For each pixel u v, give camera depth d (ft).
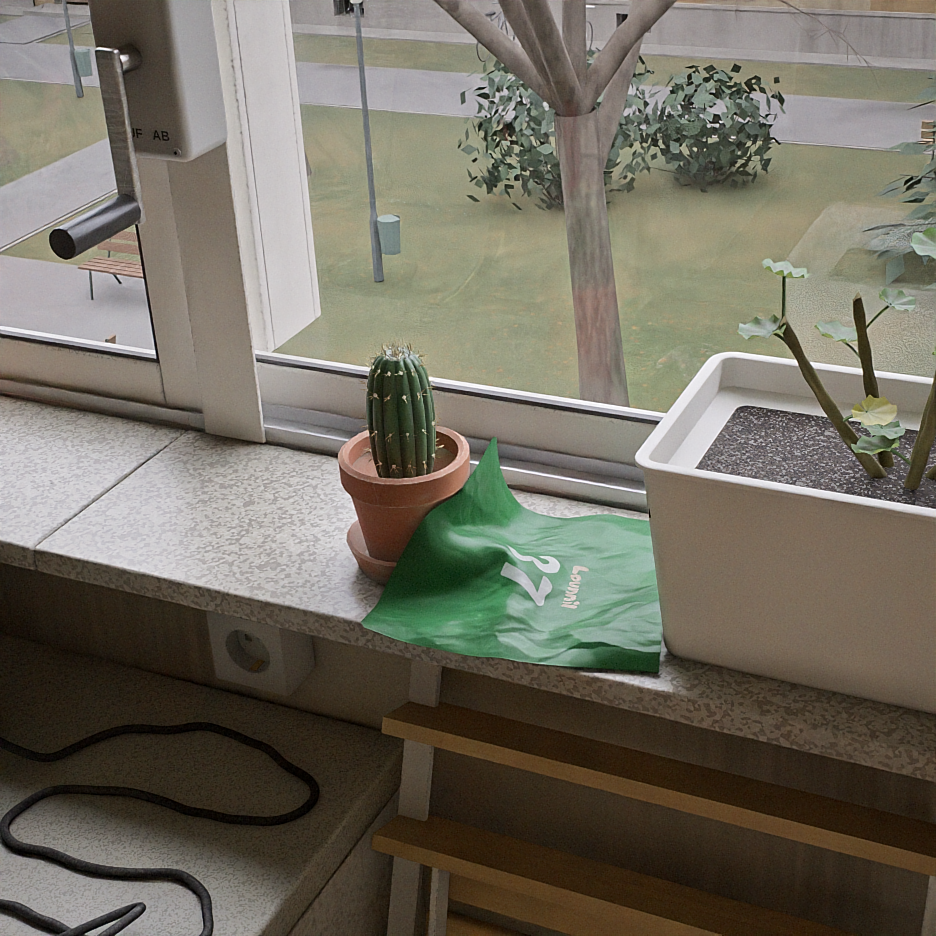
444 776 4.008
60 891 3.551
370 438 3.467
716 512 2.999
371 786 3.820
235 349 4.098
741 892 3.753
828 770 3.478
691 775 3.488
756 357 3.407
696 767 3.539
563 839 3.928
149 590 3.675
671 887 3.592
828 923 3.680
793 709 3.086
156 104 3.614
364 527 3.535
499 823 4.000
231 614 3.593
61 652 4.390
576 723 3.734
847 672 3.070
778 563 3.001
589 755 3.550
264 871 3.573
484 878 3.615
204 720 4.081
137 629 4.260
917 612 2.925
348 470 3.449
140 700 4.172
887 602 2.942
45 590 4.351
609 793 3.791
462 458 3.470
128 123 3.560
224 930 3.418
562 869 3.626
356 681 3.989
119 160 3.604
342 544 3.728
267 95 4.276
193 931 3.420
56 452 4.229
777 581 3.025
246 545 3.747
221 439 4.248
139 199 3.643
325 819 3.718
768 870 3.685
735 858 3.712
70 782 3.888
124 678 4.264
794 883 3.669
